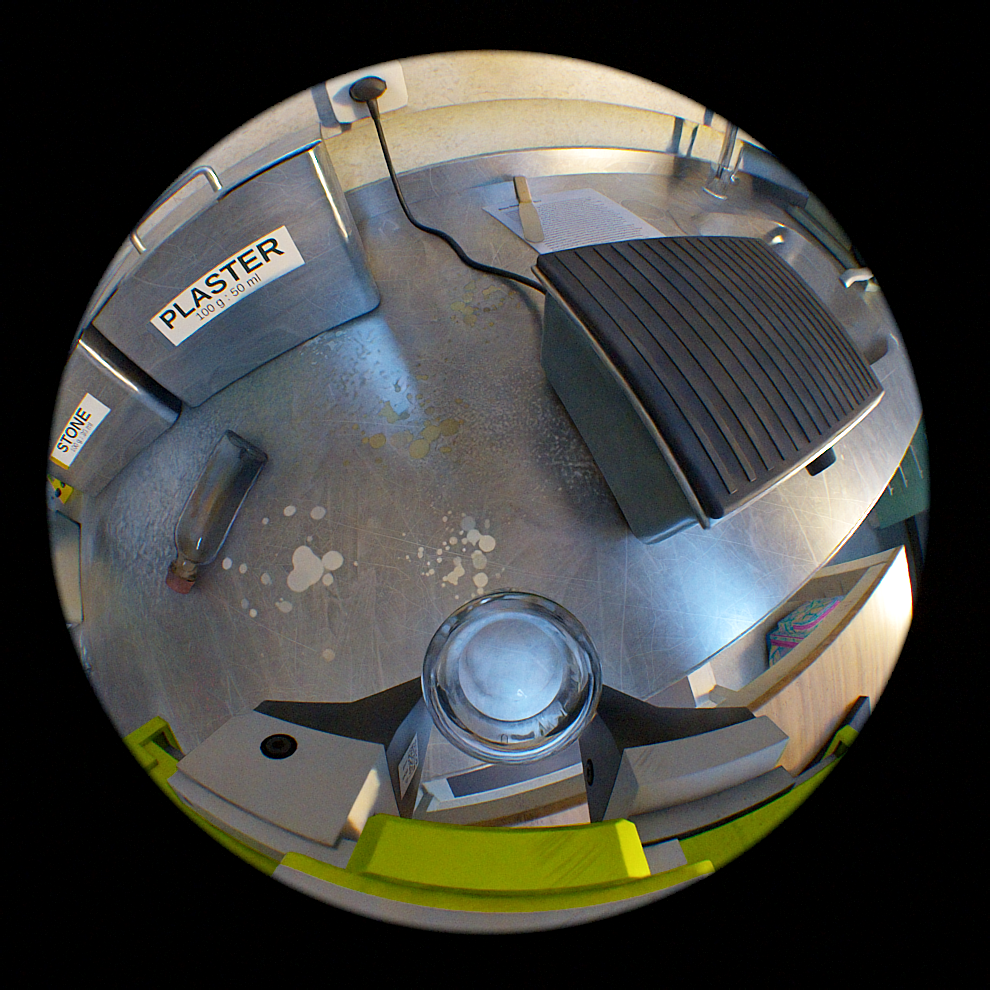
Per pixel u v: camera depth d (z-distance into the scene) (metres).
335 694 0.185
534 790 0.223
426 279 0.295
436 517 0.218
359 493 0.227
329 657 0.193
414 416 0.243
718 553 0.195
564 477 0.220
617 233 0.307
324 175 0.150
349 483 0.230
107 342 0.154
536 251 0.300
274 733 0.052
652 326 0.126
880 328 0.267
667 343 0.124
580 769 0.851
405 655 0.192
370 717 0.068
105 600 0.213
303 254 0.199
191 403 0.261
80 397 0.150
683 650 0.179
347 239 0.207
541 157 0.337
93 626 0.203
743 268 0.141
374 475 0.231
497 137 0.305
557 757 0.676
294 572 0.212
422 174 0.321
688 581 0.192
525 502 0.217
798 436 0.107
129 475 0.261
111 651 0.193
